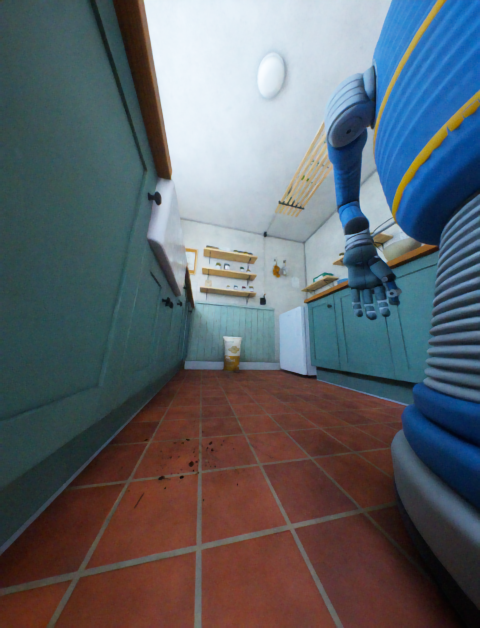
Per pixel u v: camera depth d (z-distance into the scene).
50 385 0.215
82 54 0.219
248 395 1.033
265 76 1.155
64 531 0.255
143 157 0.407
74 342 0.249
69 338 0.239
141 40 0.289
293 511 0.300
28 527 0.258
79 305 0.252
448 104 0.255
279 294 2.662
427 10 0.286
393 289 0.541
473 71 0.232
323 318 1.589
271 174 1.853
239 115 1.393
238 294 2.429
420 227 0.371
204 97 1.300
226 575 0.212
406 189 0.343
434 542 0.204
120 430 0.554
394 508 0.313
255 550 0.240
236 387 1.232
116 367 0.366
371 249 0.565
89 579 0.204
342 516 0.294
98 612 0.179
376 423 0.690
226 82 1.223
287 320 2.180
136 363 0.499
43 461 0.278
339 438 0.559
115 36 0.267
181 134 1.532
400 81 0.330
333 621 0.179
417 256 0.893
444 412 0.239
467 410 0.212
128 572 0.212
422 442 0.250
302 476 0.384
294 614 0.183
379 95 0.394
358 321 1.226
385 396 1.057
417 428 0.269
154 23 1.009
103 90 0.262
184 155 1.700
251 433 0.571
